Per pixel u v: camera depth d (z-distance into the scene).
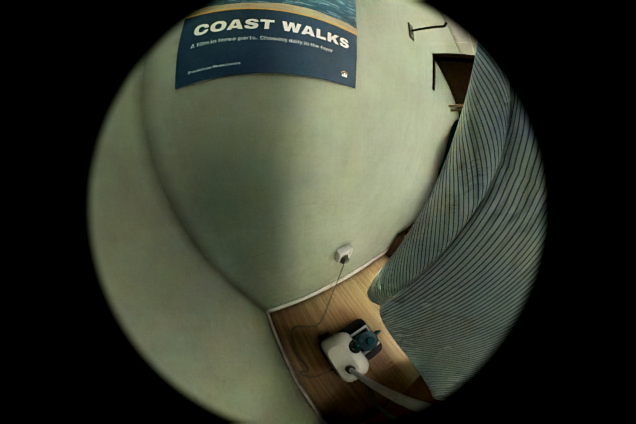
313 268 0.638
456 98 0.483
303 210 0.397
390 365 0.378
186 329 0.096
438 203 0.120
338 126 0.299
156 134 0.106
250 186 0.280
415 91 0.328
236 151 0.224
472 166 0.069
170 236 0.168
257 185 0.287
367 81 0.248
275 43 0.120
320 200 0.408
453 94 0.458
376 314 0.745
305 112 0.245
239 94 0.164
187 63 0.066
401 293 0.210
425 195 1.058
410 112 0.381
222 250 0.324
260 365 0.223
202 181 0.214
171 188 0.175
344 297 0.895
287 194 0.341
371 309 0.787
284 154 0.280
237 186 0.264
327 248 0.588
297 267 0.561
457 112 0.671
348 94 0.256
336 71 0.205
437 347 0.093
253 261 0.410
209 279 0.274
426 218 0.141
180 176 0.179
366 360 0.344
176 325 0.080
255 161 0.256
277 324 0.688
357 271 1.066
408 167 0.583
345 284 0.995
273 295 0.626
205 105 0.142
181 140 0.148
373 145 0.389
